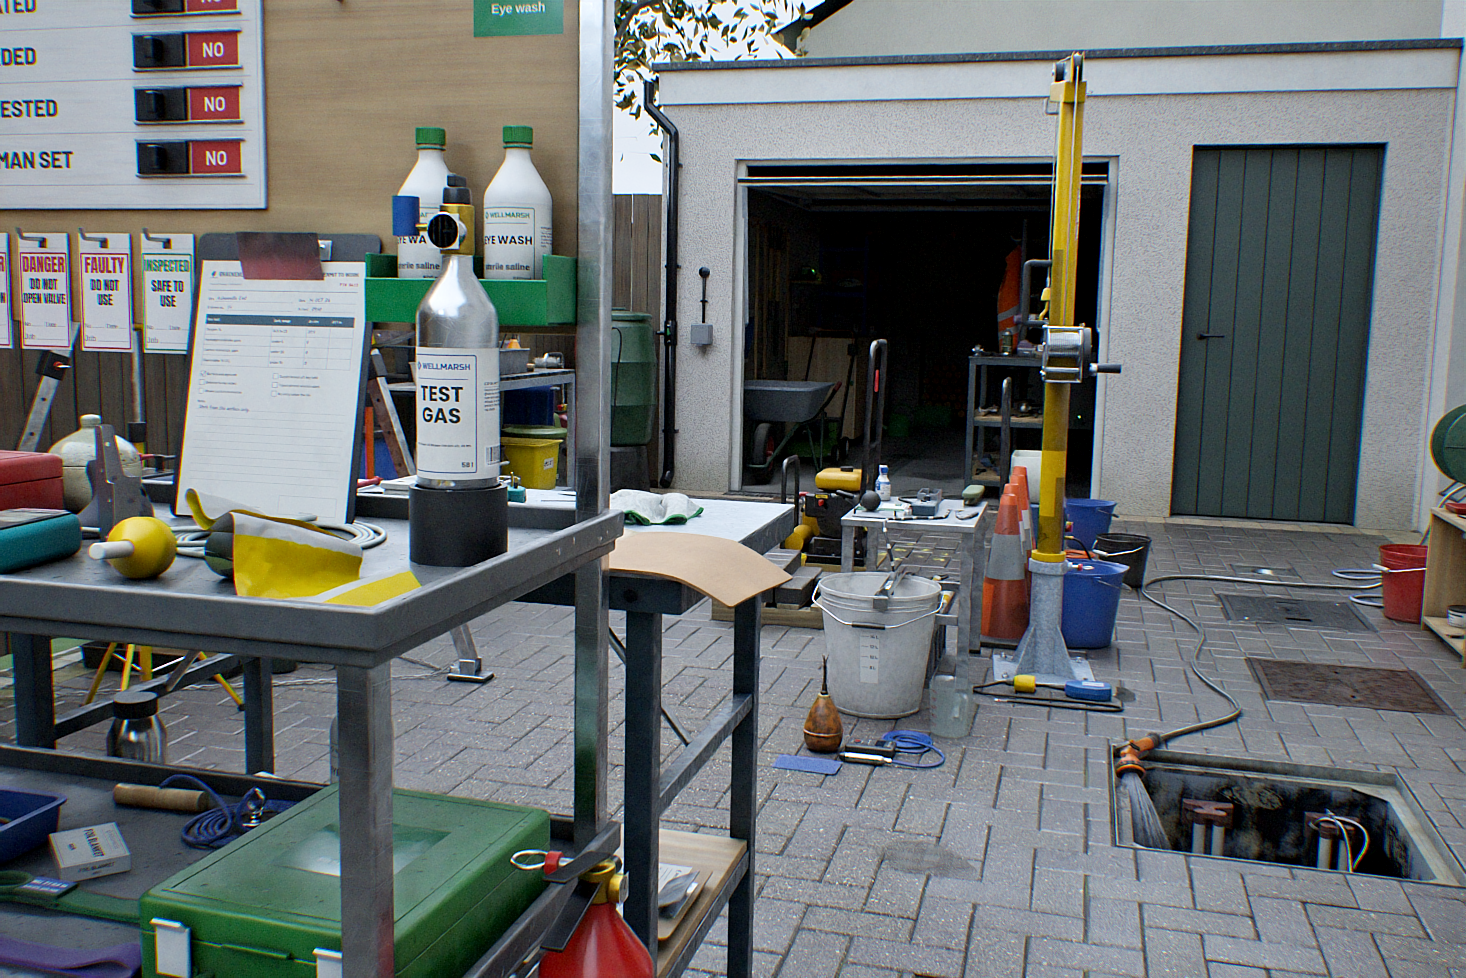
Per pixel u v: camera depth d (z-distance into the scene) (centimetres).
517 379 578.2
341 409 140.3
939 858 266.7
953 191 898.2
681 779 167.7
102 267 150.8
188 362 145.8
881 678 354.8
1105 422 740.0
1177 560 604.5
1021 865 264.3
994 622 441.4
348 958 97.0
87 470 132.3
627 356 757.5
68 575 113.1
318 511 139.8
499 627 451.8
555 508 141.5
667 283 789.7
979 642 429.1
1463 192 653.2
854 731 347.4
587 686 139.8
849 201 1318.6
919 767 319.2
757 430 831.9
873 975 219.3
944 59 735.0
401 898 110.6
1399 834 301.9
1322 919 243.4
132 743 184.1
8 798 145.2
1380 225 693.6
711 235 787.2
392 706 361.0
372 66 139.5
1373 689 398.0
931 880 256.7
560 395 784.8
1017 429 876.3
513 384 574.2
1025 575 471.3
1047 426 395.2
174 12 144.2
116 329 151.2
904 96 745.9
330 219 142.9
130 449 146.2
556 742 334.3
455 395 119.0
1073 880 257.8
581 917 111.9
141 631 97.8
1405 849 296.0
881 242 1256.7
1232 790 330.3
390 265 136.6
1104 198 730.5
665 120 778.9
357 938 96.6
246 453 142.7
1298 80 691.7
